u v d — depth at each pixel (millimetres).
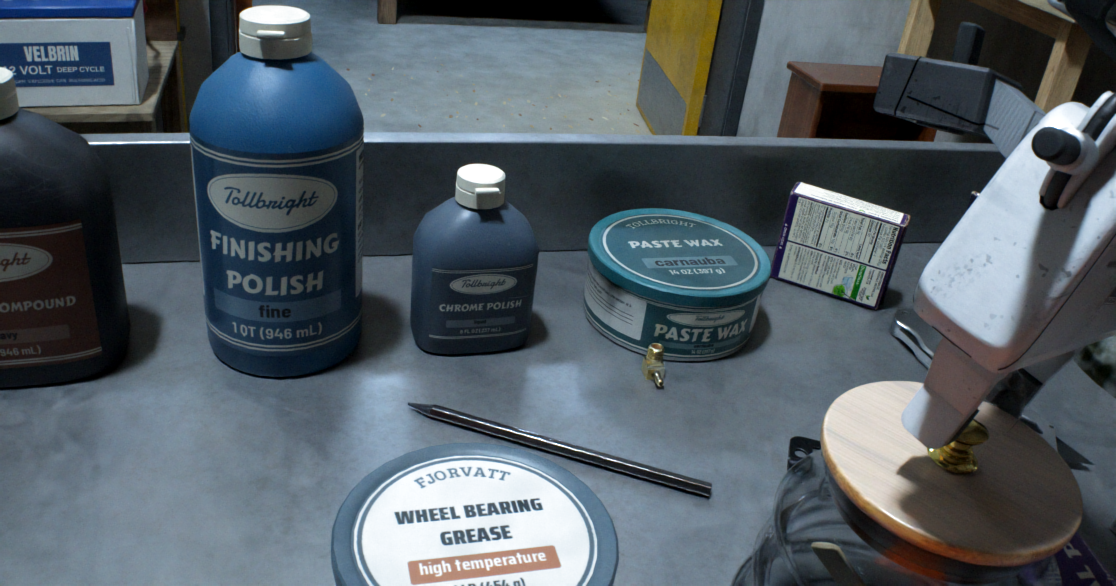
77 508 425
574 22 4925
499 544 330
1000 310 243
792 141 720
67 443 462
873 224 656
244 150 457
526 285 561
